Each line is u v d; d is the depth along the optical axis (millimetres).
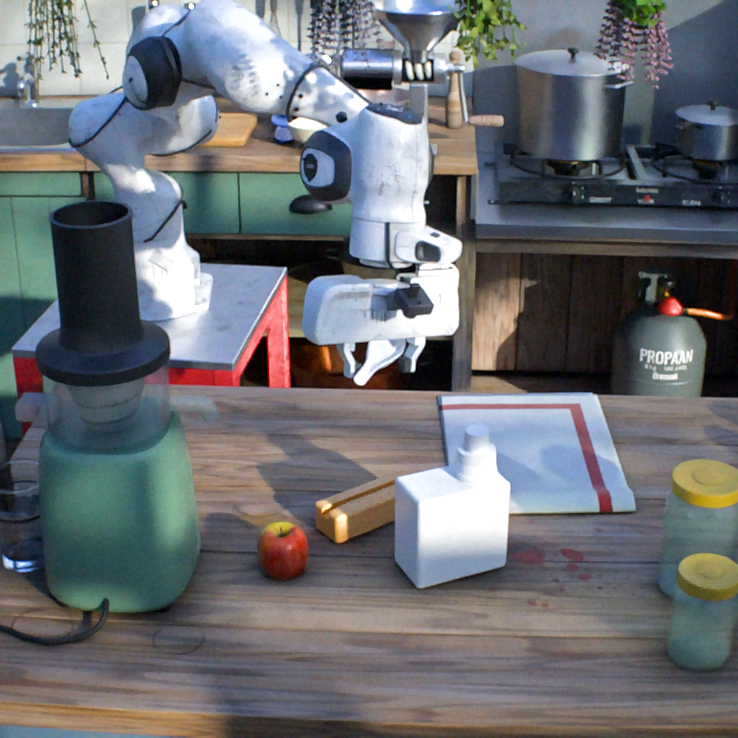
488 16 1387
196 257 2341
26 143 3549
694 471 1482
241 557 1592
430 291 1593
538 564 1579
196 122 2135
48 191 3161
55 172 3139
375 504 1632
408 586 1538
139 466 1407
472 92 3590
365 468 1790
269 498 1718
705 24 3477
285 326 2495
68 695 1349
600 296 3839
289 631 1458
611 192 3215
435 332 1611
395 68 2975
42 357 1393
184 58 1786
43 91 3644
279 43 1697
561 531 1646
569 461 1796
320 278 1553
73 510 1419
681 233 3106
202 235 3211
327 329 1535
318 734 1331
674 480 1463
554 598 1515
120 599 1457
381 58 2969
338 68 3579
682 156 3297
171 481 1447
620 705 1339
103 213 1407
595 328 3883
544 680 1378
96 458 1404
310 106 1722
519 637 1448
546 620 1476
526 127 3263
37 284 3267
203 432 1883
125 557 1436
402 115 1503
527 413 1925
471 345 3307
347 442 1856
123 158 2119
